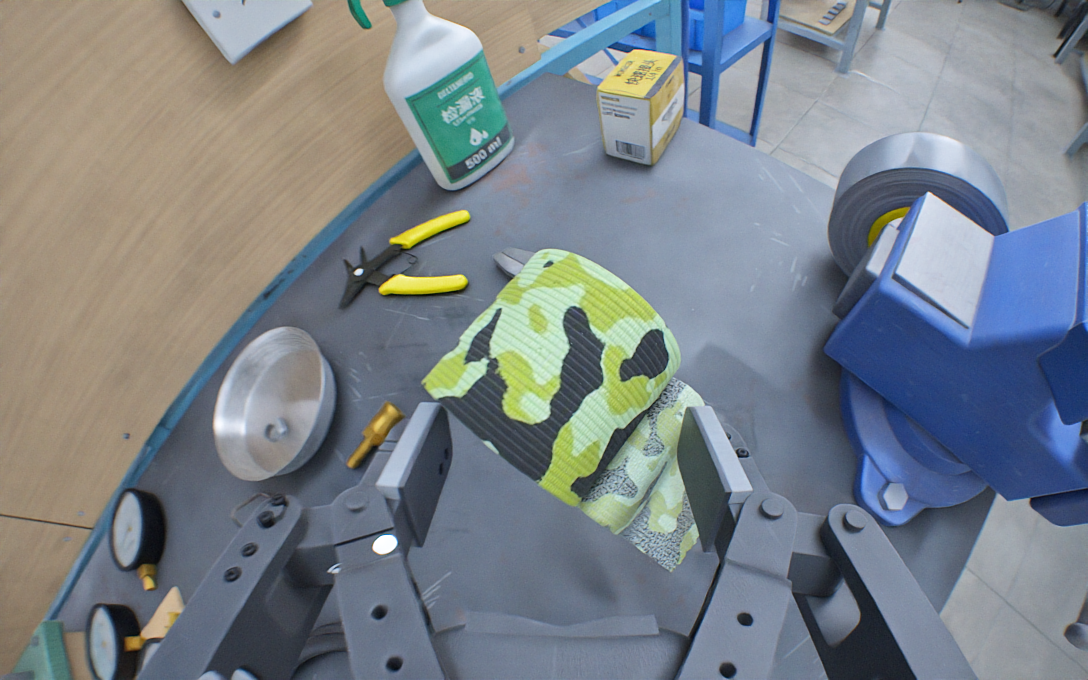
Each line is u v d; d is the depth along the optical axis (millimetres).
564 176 413
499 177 432
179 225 295
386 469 88
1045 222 125
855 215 247
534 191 411
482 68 345
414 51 293
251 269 387
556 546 268
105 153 204
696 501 101
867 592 54
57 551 288
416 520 90
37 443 240
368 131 400
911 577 54
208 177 295
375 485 88
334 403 337
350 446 330
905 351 182
